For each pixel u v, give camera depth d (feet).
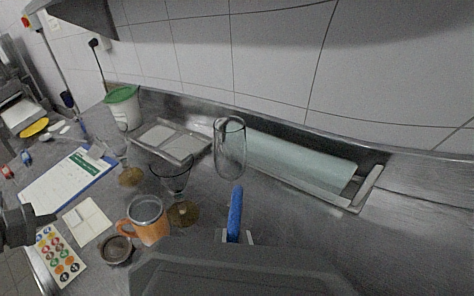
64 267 1.680
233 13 1.489
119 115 2.617
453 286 0.976
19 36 5.692
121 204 1.973
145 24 2.212
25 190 2.536
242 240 0.518
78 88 4.798
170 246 0.418
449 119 1.074
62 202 2.196
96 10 2.419
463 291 0.962
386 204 1.273
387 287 1.011
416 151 1.160
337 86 1.282
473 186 1.102
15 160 3.185
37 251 1.864
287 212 1.457
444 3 0.928
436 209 1.192
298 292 0.276
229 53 1.737
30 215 1.522
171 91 2.561
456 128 1.079
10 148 6.513
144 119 2.871
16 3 4.408
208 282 0.320
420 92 1.074
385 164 1.258
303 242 1.283
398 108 1.149
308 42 1.259
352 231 1.226
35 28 4.068
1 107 6.269
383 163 1.262
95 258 1.668
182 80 2.376
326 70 1.276
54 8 2.155
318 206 1.407
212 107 2.168
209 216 1.638
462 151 1.112
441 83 1.027
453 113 1.057
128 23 2.385
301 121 1.612
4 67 5.625
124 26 2.467
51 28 3.898
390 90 1.130
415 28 0.987
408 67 1.053
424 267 1.034
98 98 4.341
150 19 2.116
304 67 1.361
